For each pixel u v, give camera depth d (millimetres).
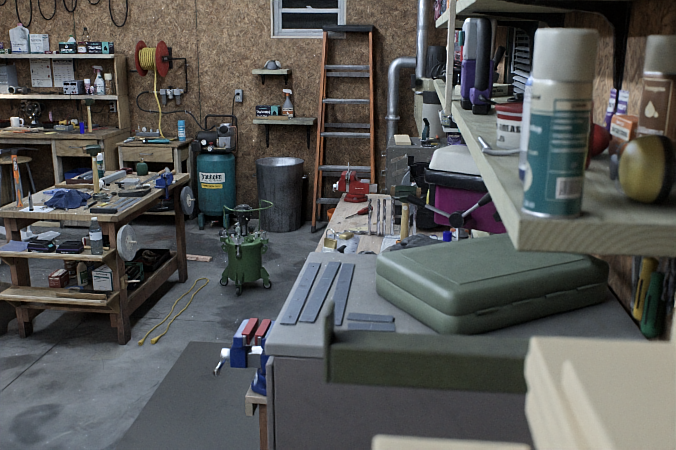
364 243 2954
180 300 4529
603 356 441
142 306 4419
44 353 3737
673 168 734
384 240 2988
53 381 3432
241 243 4589
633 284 1145
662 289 1003
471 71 1800
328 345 582
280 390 1033
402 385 585
